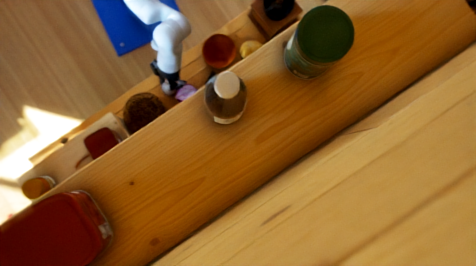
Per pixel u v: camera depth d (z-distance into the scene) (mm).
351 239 240
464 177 226
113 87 2410
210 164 731
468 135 282
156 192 731
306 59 623
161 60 1242
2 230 649
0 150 2404
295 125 732
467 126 302
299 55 637
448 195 214
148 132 732
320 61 609
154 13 1118
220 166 731
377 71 734
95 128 1314
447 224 187
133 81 2410
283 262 278
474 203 189
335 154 564
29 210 648
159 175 731
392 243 204
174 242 729
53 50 2414
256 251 349
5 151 2404
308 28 611
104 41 2414
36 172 1311
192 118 733
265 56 735
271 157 731
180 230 729
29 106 2408
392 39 735
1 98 2409
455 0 736
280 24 1405
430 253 173
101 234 664
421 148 325
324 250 251
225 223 612
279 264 280
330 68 734
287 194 508
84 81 2410
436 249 173
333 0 736
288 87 734
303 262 255
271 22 1405
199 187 731
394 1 736
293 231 334
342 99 733
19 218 649
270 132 732
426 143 330
